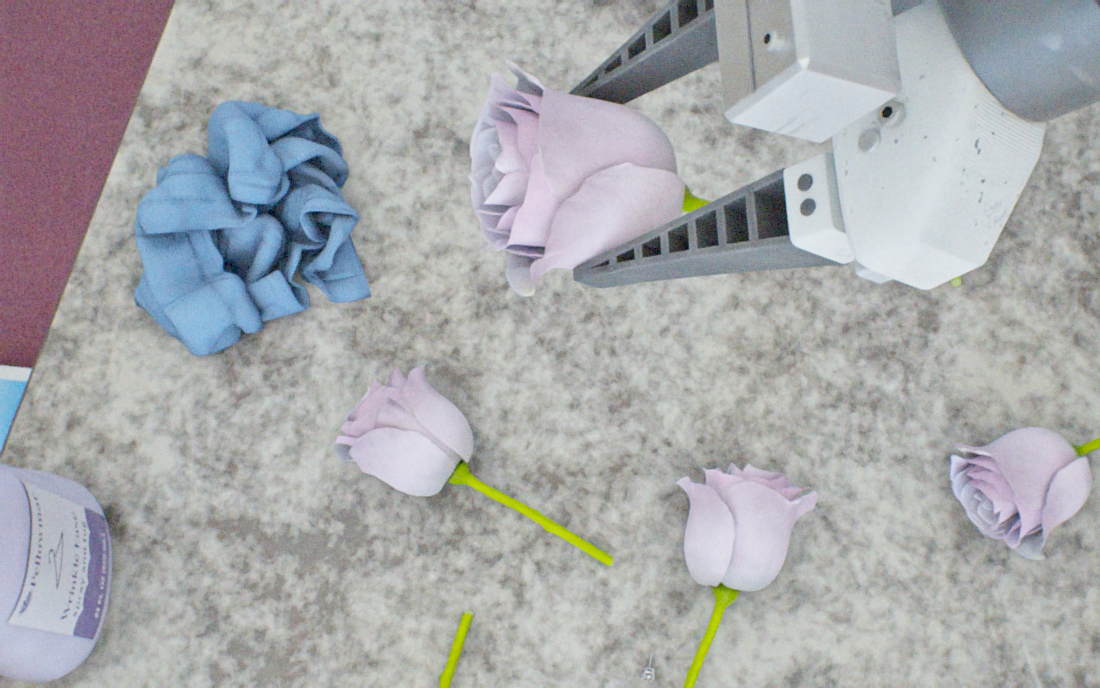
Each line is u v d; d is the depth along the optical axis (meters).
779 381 0.708
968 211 0.296
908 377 0.708
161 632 0.672
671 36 0.366
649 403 0.705
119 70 1.296
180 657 0.668
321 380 0.710
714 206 0.341
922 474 0.693
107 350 0.715
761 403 0.704
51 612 0.593
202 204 0.687
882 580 0.677
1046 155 0.745
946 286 0.723
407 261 0.729
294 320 0.720
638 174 0.370
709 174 0.743
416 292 0.724
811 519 0.686
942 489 0.690
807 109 0.255
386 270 0.728
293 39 0.769
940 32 0.290
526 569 0.680
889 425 0.700
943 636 0.669
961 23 0.278
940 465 0.694
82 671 0.666
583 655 0.667
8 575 0.551
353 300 0.722
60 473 0.696
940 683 0.662
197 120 0.755
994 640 0.668
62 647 0.619
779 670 0.664
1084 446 0.676
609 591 0.676
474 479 0.673
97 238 0.734
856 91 0.249
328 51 0.767
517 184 0.371
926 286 0.314
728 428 0.700
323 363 0.712
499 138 0.367
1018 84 0.282
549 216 0.369
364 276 0.724
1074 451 0.655
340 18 0.773
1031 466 0.640
